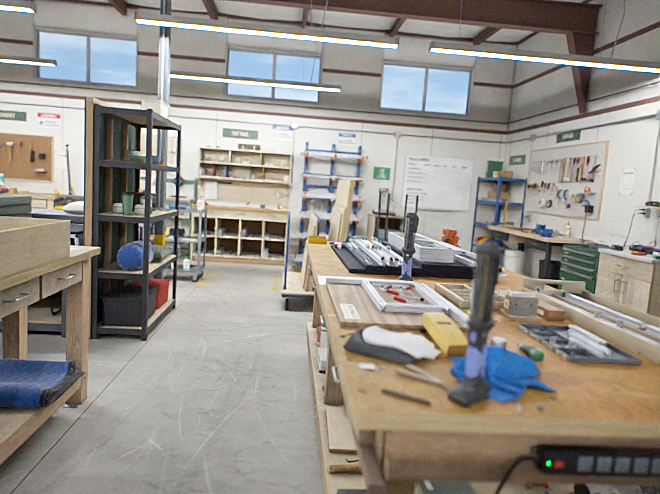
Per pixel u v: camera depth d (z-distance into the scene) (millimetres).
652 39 5344
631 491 2401
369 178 8657
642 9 5528
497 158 8794
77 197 7652
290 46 8304
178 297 5559
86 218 3866
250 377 3448
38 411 2374
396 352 1321
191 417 2820
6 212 4014
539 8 6257
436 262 2726
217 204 8102
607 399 1162
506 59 8598
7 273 1958
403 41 8438
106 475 2234
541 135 7496
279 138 8447
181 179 8295
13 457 2324
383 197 8717
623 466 1089
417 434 1078
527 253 7776
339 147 8550
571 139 6743
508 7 6225
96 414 2781
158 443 2526
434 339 1463
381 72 8456
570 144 6766
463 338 1413
